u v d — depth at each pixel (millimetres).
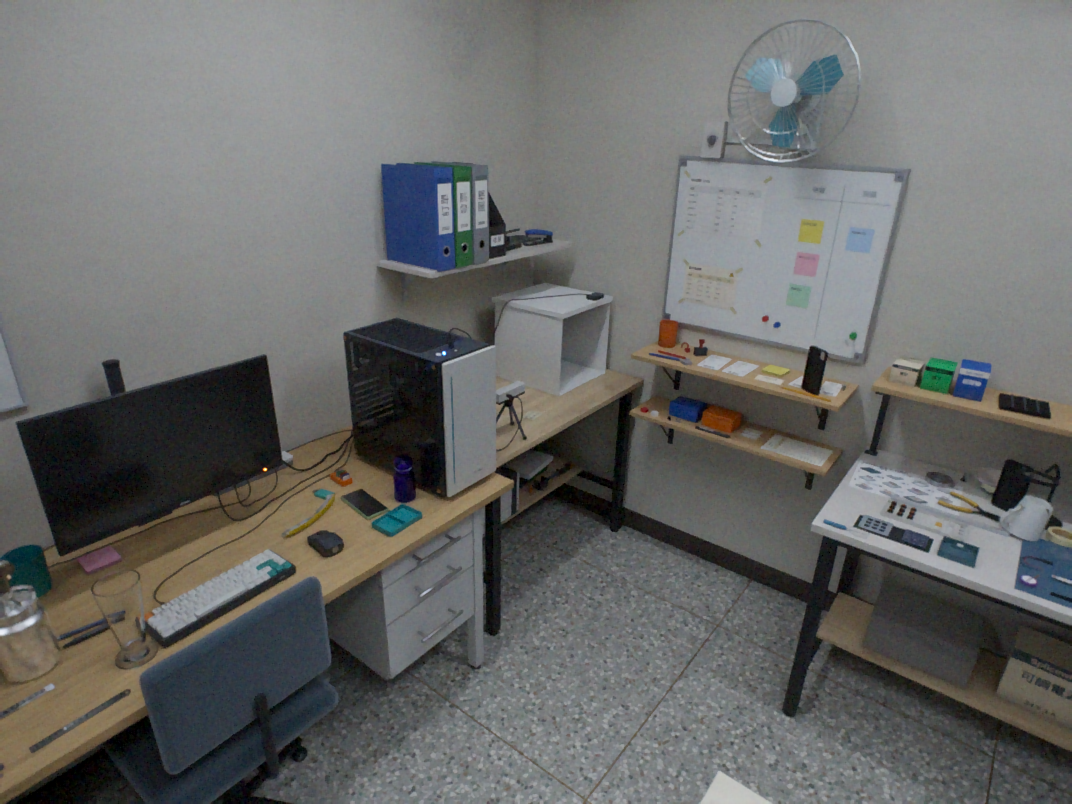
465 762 1963
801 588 2641
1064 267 1830
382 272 2307
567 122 2652
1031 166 1808
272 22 1785
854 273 2154
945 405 1907
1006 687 1998
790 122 1957
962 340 2035
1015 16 1736
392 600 1831
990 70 1800
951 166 1918
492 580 2332
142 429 1487
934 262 2018
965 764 1994
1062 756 2027
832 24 1993
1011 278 1912
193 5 1624
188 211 1743
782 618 2562
